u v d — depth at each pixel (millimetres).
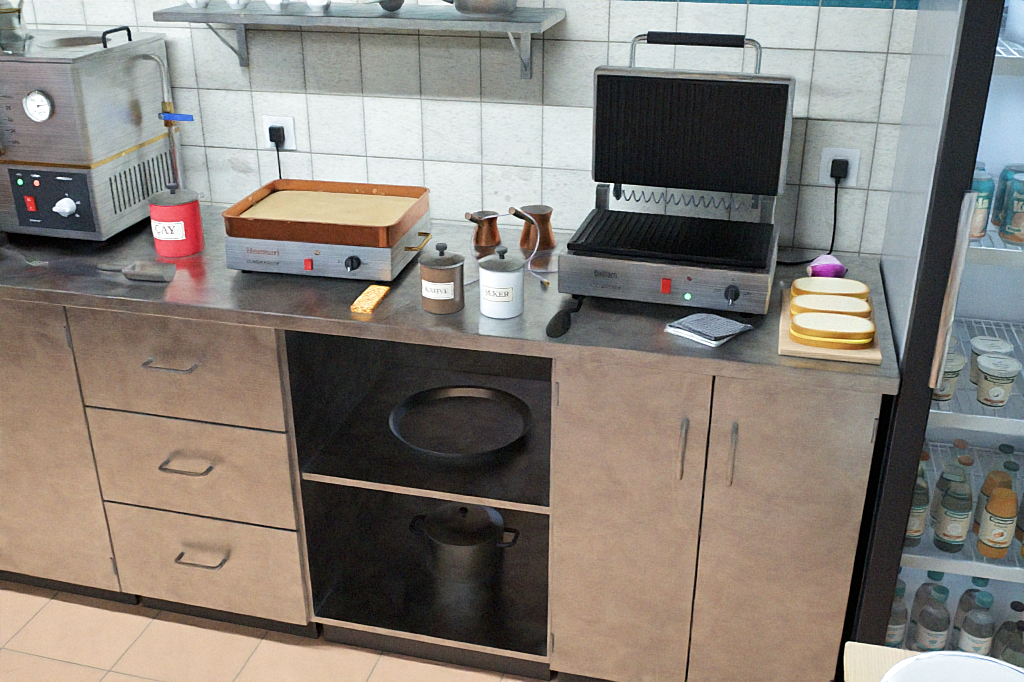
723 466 1982
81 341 2255
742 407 1922
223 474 2307
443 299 2046
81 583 2573
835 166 2285
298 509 2320
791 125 2305
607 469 2050
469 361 2727
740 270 1996
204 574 2450
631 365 1922
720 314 2059
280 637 2534
